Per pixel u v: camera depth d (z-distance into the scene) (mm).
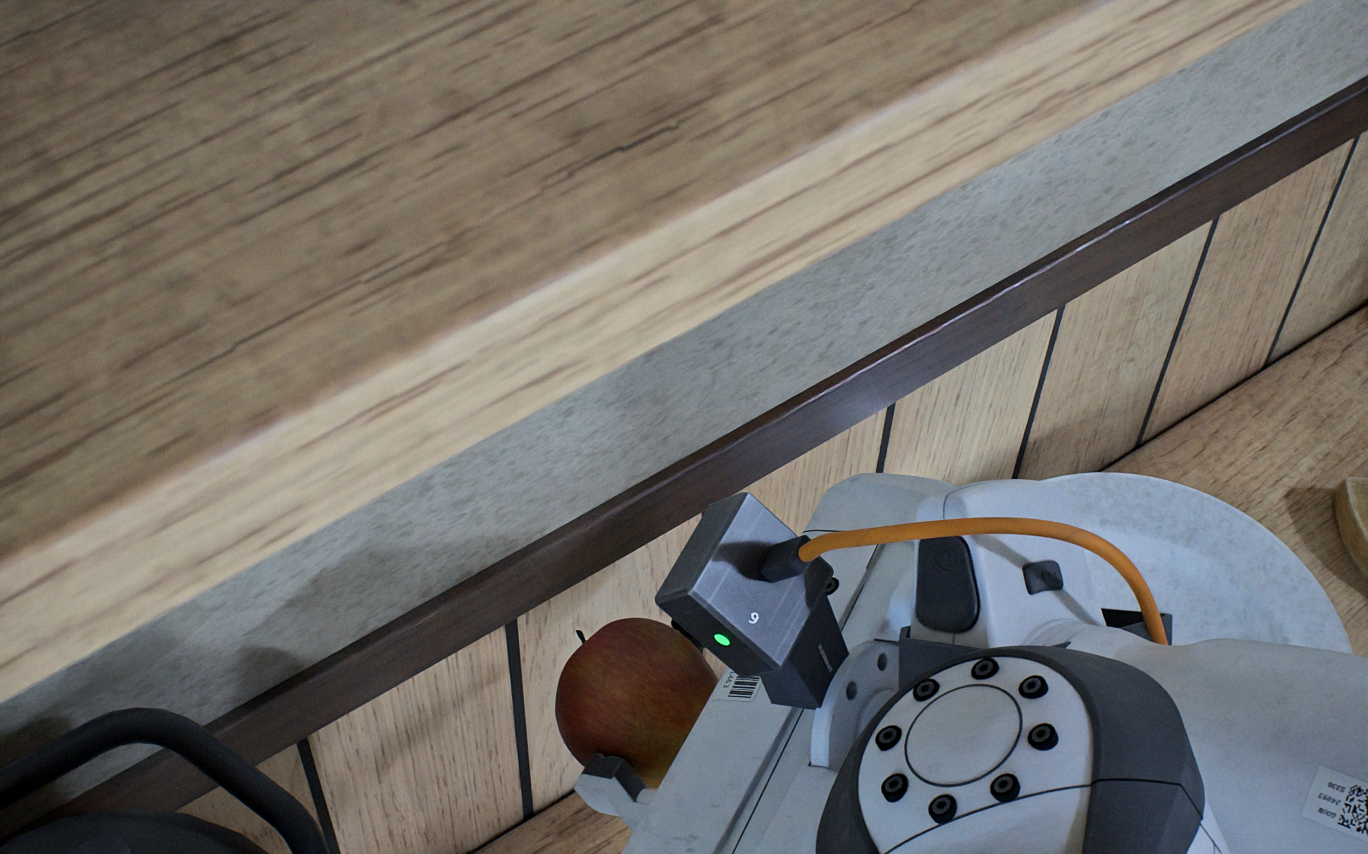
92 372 209
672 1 239
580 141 227
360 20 236
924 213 820
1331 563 1109
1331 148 997
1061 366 1010
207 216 220
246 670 771
